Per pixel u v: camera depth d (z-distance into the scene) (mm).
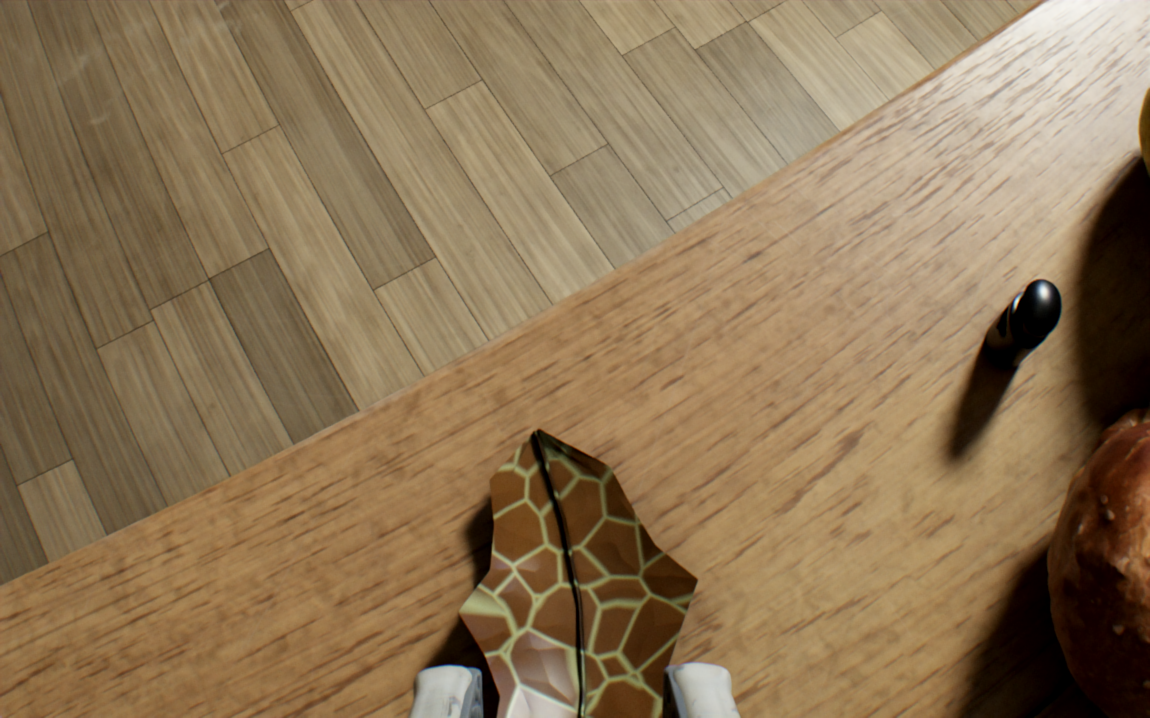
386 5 1284
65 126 1191
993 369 290
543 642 249
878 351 295
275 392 1024
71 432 989
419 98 1214
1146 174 323
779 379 291
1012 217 317
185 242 1114
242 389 1025
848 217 319
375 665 246
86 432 990
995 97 341
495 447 282
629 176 1159
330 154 1175
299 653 247
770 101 1209
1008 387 287
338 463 278
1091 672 212
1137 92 341
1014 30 355
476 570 262
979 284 305
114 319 1062
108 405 1008
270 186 1152
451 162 1170
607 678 242
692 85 1221
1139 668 202
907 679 241
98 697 237
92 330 1053
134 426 997
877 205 321
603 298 306
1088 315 298
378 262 1105
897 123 336
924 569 258
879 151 331
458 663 247
